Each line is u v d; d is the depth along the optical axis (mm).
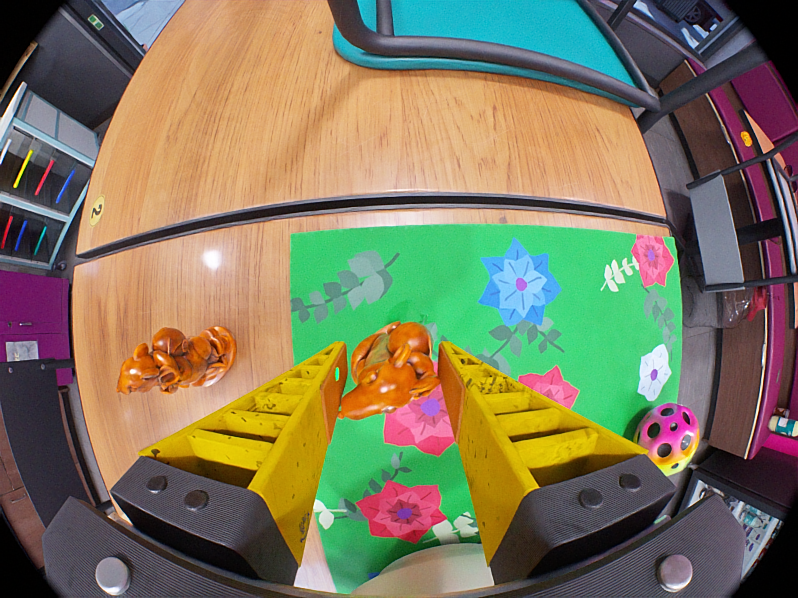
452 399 94
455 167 198
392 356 122
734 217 697
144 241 212
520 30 189
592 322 192
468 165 198
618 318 192
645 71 895
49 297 730
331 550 182
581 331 191
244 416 60
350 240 194
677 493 882
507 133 199
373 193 197
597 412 188
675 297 188
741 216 643
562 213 197
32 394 198
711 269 529
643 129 216
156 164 199
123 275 194
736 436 610
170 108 202
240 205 196
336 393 100
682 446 125
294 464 53
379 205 212
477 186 197
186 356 139
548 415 60
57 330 783
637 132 202
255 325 192
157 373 110
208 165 198
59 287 809
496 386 83
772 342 467
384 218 196
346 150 198
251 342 192
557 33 190
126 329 191
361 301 192
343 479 186
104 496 872
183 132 200
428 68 198
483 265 193
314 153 198
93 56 456
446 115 200
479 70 198
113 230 196
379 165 197
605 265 194
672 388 184
